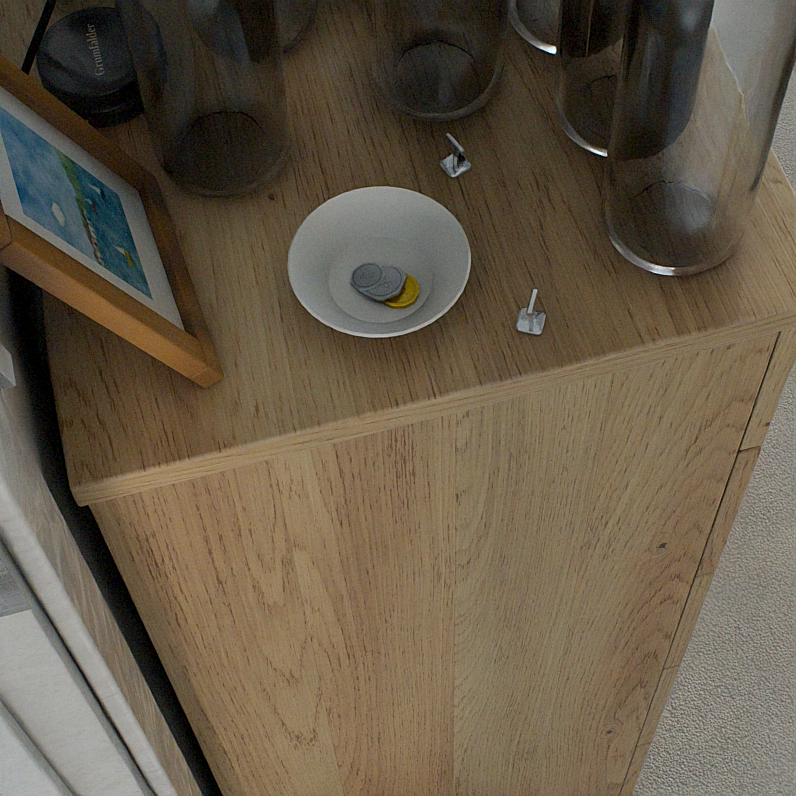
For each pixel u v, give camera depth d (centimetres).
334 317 84.0
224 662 108.7
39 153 78.1
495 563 106.7
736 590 200.1
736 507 110.3
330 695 120.2
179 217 90.0
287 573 98.9
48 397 94.4
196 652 105.8
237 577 97.3
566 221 89.0
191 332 83.3
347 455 87.5
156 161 92.2
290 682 115.5
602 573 113.7
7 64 78.7
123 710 84.8
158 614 98.9
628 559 112.7
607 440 94.9
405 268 87.0
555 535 105.3
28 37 97.7
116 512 85.9
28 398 85.1
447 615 112.5
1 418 64.4
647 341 84.7
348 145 92.4
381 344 85.0
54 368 84.8
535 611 116.7
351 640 111.6
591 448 95.3
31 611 68.7
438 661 120.2
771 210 89.0
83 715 80.6
